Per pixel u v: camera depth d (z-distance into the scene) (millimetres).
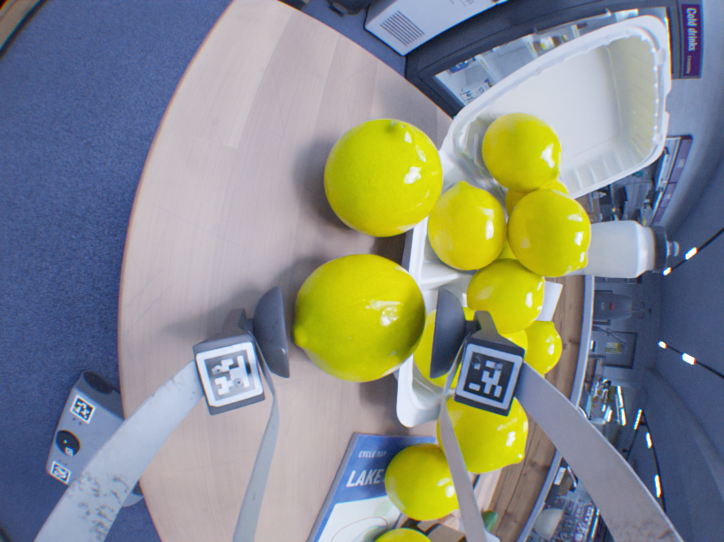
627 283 5233
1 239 235
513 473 787
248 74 114
